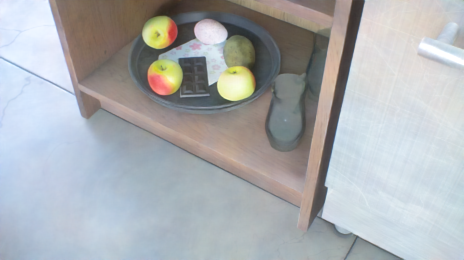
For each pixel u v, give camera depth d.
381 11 0.654
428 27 0.633
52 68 1.440
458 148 0.722
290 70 1.265
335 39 0.749
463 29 0.611
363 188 0.879
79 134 1.279
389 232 0.970
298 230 1.105
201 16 1.369
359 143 0.818
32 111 1.329
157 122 1.144
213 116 1.158
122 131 1.287
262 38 1.323
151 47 1.295
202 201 1.152
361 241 1.090
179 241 1.084
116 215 1.124
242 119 1.153
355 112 0.782
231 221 1.118
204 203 1.148
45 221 1.111
